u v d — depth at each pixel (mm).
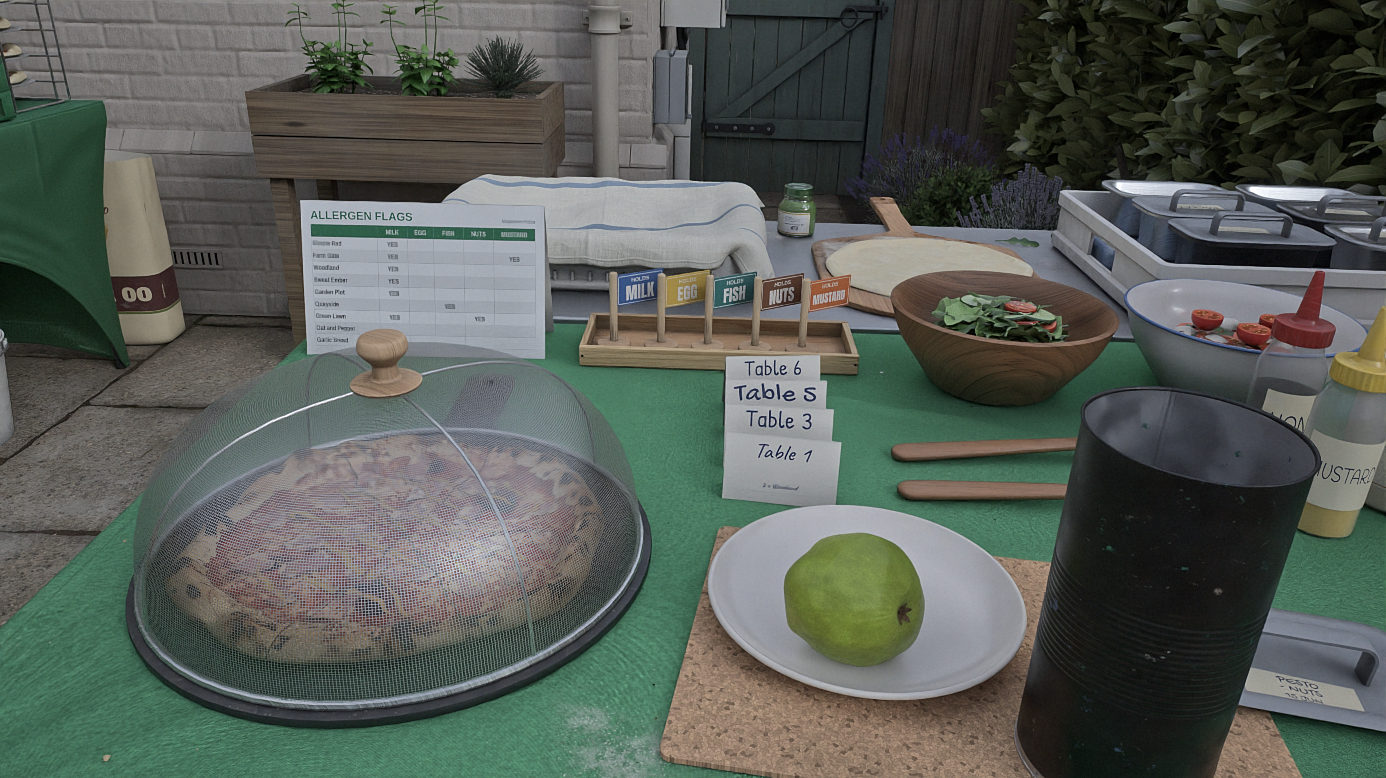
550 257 1186
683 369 1011
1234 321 1001
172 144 2972
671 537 723
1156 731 458
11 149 2182
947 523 751
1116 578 442
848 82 4568
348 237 999
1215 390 923
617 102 2831
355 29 2860
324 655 566
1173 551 421
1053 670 488
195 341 2973
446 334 1019
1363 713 556
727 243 1178
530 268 1009
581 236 1182
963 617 624
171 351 2897
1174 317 1062
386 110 2477
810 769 515
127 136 2981
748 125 4629
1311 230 1181
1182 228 1171
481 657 585
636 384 974
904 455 834
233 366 2810
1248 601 429
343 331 1016
